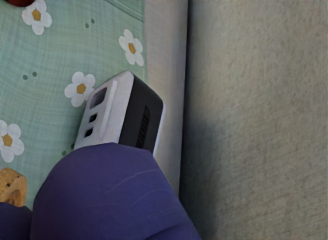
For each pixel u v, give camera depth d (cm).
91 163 7.2
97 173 7.0
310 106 67.8
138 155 7.3
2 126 65.9
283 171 67.5
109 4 79.0
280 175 67.6
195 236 6.9
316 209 62.6
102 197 6.9
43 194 7.3
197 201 75.6
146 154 7.4
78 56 74.0
